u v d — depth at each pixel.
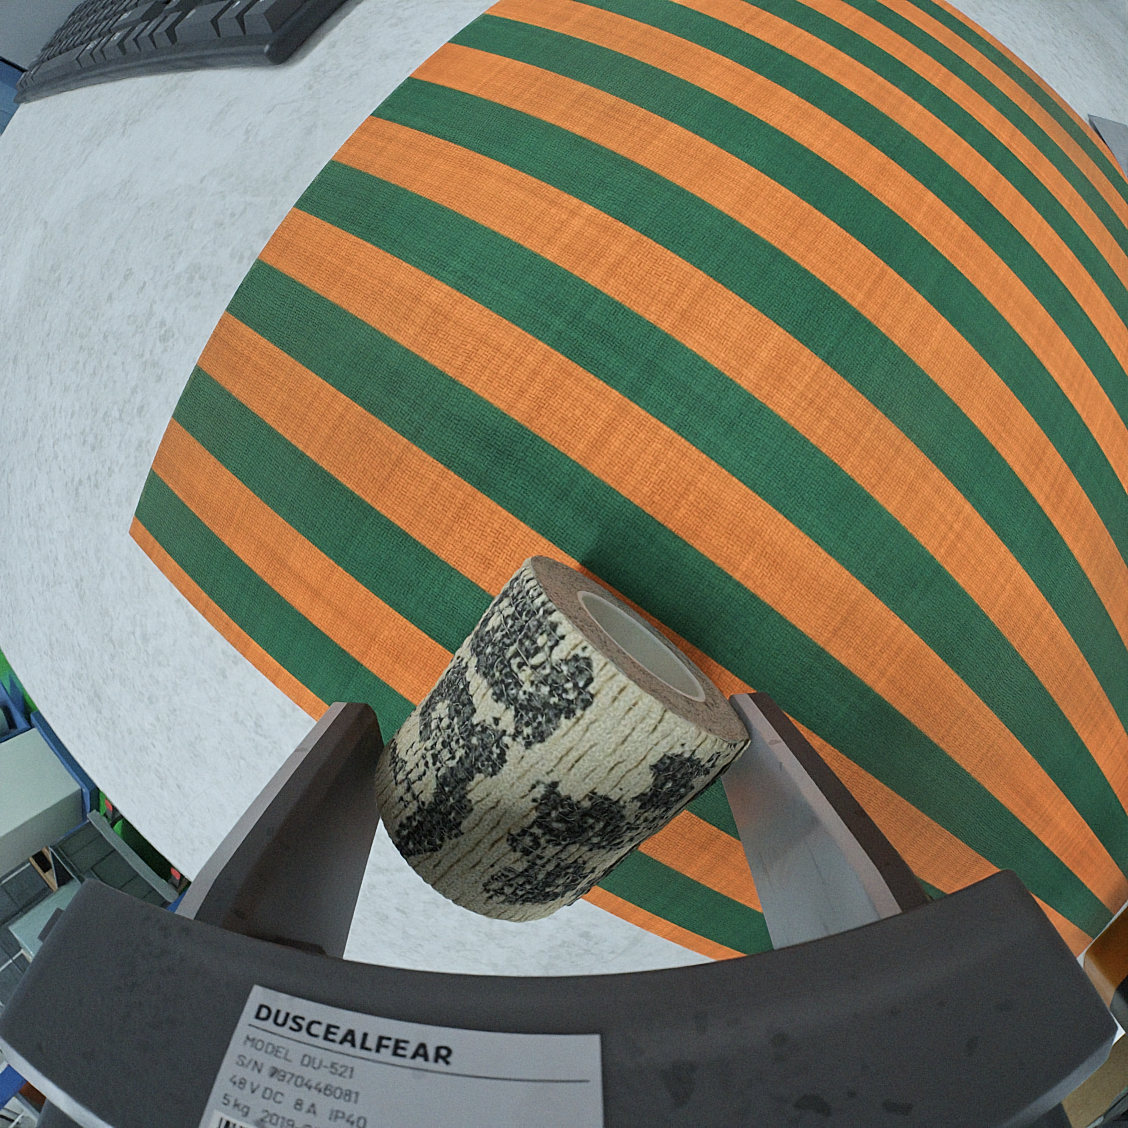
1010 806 0.107
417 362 0.106
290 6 0.077
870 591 0.104
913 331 0.094
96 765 0.142
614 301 0.100
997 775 0.106
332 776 0.069
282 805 0.058
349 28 0.093
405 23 0.092
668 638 0.109
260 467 0.113
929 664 0.104
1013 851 0.109
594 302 0.101
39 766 1.013
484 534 0.110
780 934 0.060
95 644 0.132
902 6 0.071
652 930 0.122
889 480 0.100
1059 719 0.102
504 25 0.089
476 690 0.071
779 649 0.107
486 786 0.066
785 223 0.094
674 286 0.099
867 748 0.109
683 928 0.121
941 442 0.097
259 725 0.127
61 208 0.110
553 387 0.104
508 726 0.066
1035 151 0.076
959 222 0.087
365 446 0.109
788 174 0.091
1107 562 0.094
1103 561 0.094
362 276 0.104
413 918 0.132
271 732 0.127
